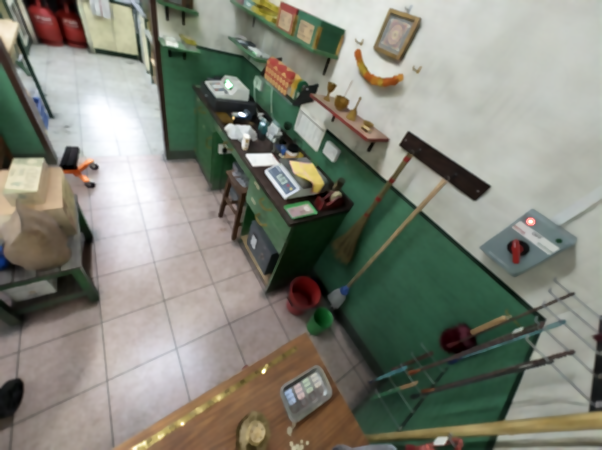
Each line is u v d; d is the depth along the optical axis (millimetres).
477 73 879
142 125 2944
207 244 2003
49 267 1143
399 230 1176
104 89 3275
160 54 1944
